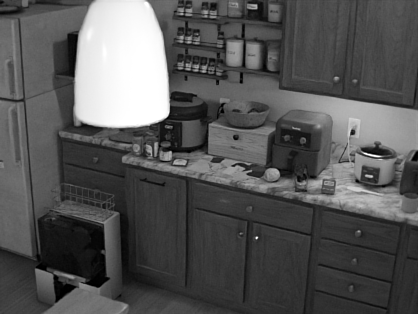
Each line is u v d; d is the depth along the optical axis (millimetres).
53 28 4010
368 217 3200
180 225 3732
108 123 833
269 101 3926
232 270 3671
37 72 3951
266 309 3640
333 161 3777
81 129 4225
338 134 3787
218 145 3788
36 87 3968
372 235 3197
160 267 3914
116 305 1794
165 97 871
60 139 4286
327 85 3382
